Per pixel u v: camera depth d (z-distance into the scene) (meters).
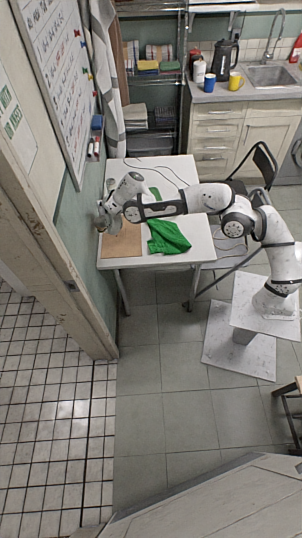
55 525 1.265
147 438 1.460
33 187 0.601
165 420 1.508
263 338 1.759
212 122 2.049
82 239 1.041
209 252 1.284
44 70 0.709
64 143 0.832
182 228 1.379
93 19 1.192
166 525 0.775
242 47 2.127
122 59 1.641
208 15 1.953
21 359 1.721
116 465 1.393
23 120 0.597
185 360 1.698
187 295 1.969
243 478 0.946
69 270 0.820
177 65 1.966
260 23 2.010
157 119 2.263
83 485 1.351
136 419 1.513
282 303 1.213
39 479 1.366
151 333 1.806
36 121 0.672
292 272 0.970
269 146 2.261
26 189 0.566
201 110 1.976
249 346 1.730
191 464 1.390
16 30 0.593
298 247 1.045
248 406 1.541
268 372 1.626
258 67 2.148
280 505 0.593
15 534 1.250
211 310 1.882
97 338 1.322
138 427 1.490
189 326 1.829
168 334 1.799
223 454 1.412
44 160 0.709
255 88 1.916
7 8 0.558
